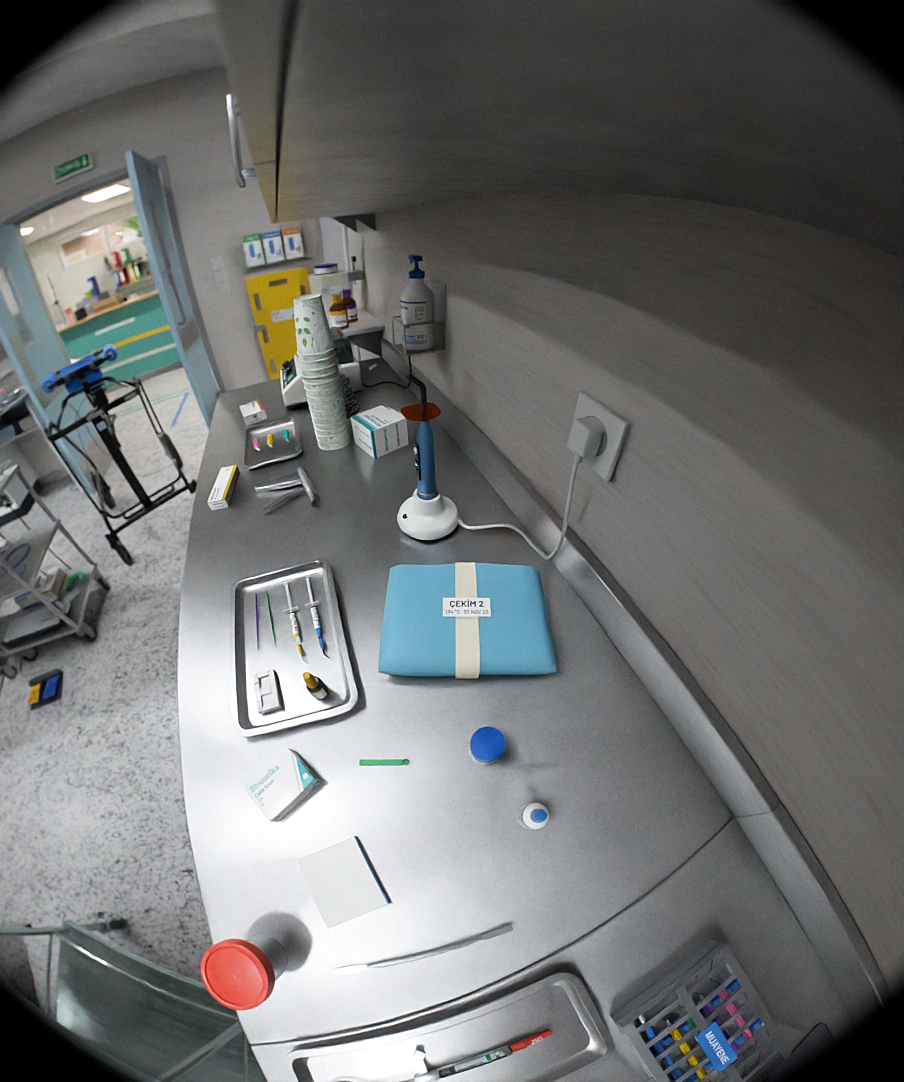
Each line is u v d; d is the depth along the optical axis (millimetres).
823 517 198
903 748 138
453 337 697
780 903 209
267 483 681
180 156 1273
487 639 425
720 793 315
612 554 459
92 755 940
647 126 82
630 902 250
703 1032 114
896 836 124
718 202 171
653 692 410
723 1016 132
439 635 427
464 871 285
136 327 3256
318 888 258
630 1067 113
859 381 146
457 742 383
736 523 277
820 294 147
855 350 141
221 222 1730
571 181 235
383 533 609
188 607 489
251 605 498
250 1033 134
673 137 85
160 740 1049
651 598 409
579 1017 166
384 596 522
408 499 636
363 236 1071
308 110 81
